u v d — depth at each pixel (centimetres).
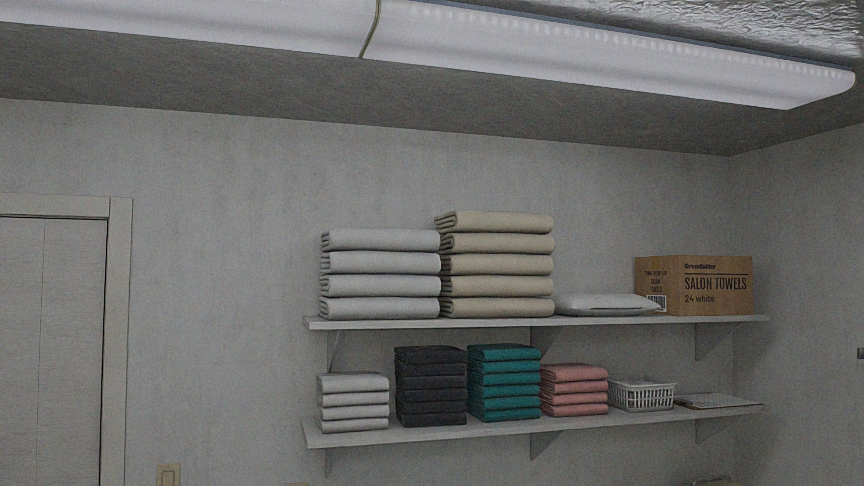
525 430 182.4
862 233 190.5
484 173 215.9
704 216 243.5
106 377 174.9
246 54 139.0
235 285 188.7
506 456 211.9
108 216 177.8
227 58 141.6
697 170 243.8
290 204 195.2
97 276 177.3
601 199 229.5
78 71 150.0
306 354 193.8
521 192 219.7
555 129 207.4
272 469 188.5
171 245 183.8
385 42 117.7
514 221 189.1
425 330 206.0
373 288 174.4
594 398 197.2
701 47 127.3
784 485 216.5
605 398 198.3
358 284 172.9
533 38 116.5
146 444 178.3
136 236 181.0
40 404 170.8
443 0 111.0
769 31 122.4
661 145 229.9
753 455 231.3
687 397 225.4
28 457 169.0
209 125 189.2
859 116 184.2
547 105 178.7
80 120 178.2
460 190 212.8
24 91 166.1
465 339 210.0
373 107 182.5
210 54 139.0
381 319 177.5
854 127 193.9
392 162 206.1
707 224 243.7
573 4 112.3
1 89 164.0
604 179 230.5
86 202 176.1
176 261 184.0
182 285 184.1
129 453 176.8
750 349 234.9
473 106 180.6
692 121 194.3
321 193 198.3
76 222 176.5
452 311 184.7
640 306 201.1
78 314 175.2
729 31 123.0
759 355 230.4
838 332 197.9
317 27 110.7
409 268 178.7
